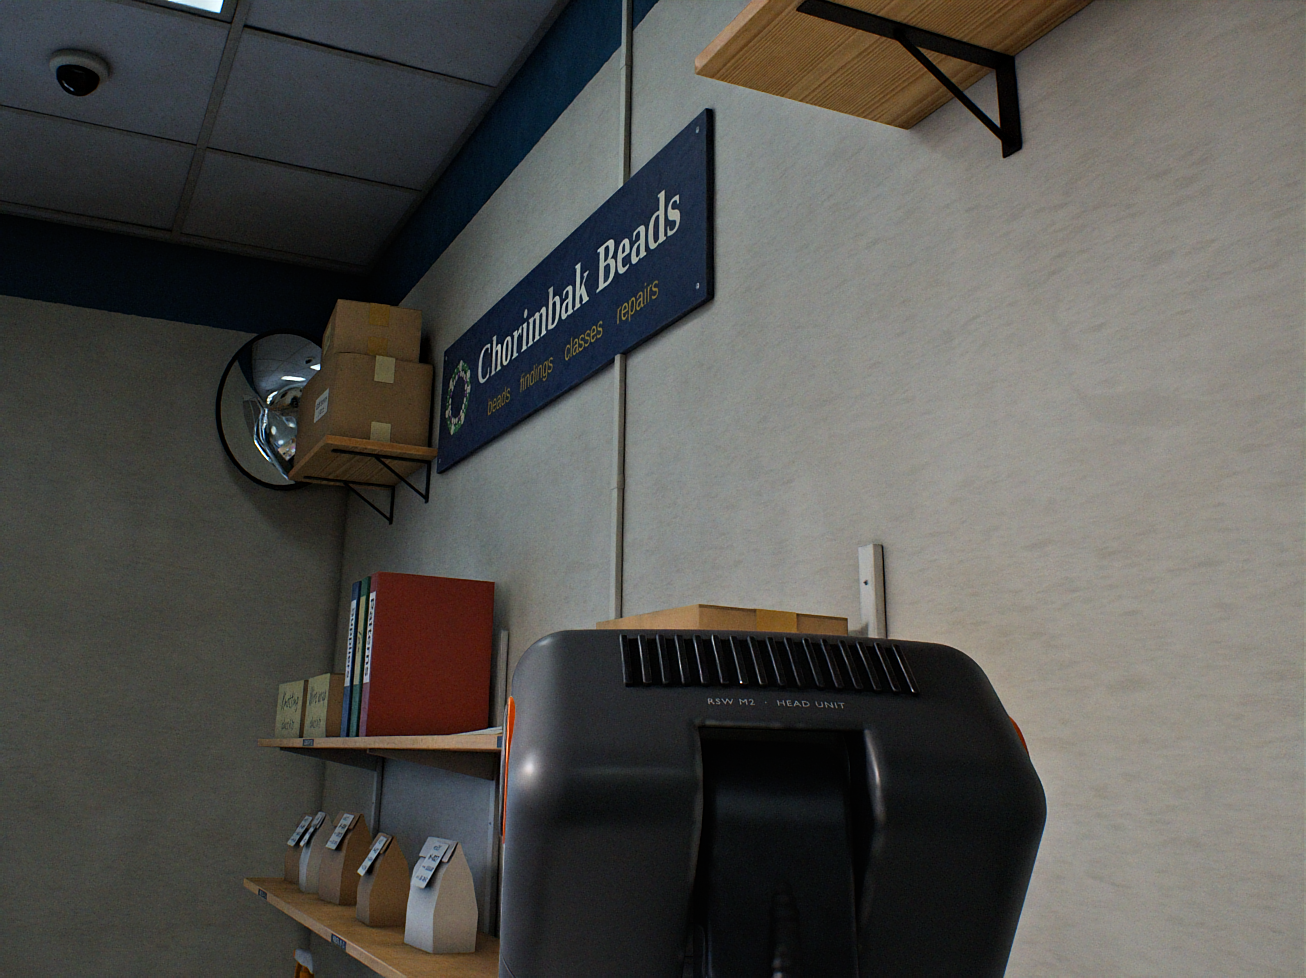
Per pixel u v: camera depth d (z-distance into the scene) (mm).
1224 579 928
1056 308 1130
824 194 1524
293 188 3416
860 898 429
